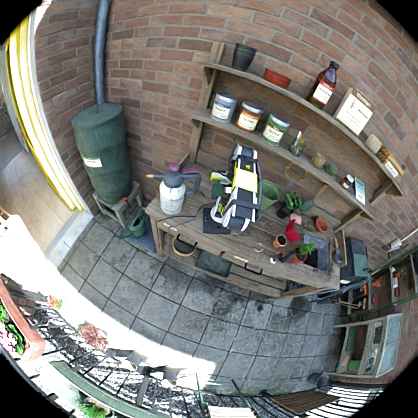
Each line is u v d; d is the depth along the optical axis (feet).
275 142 2.132
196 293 4.338
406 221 1.949
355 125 1.389
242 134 2.153
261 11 0.994
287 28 1.089
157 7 1.149
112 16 1.203
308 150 2.329
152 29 1.543
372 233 2.857
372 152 1.417
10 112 2.871
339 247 2.880
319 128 2.055
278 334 3.769
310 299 4.737
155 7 1.146
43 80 1.162
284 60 1.518
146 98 2.769
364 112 1.187
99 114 2.335
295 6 0.723
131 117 3.259
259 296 4.619
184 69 2.124
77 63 1.641
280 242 2.463
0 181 3.538
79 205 4.654
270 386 2.329
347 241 3.220
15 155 4.915
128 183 4.123
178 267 4.726
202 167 3.430
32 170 4.934
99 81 2.383
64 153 2.723
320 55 1.203
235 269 4.400
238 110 2.367
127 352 2.589
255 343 3.521
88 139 2.349
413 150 1.090
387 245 2.782
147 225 5.308
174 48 1.835
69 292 3.057
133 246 4.748
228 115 2.136
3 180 3.695
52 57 0.984
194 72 2.130
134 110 3.078
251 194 1.460
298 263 2.525
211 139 3.068
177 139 3.353
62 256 3.628
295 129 2.271
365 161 1.944
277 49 1.423
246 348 3.385
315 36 0.999
